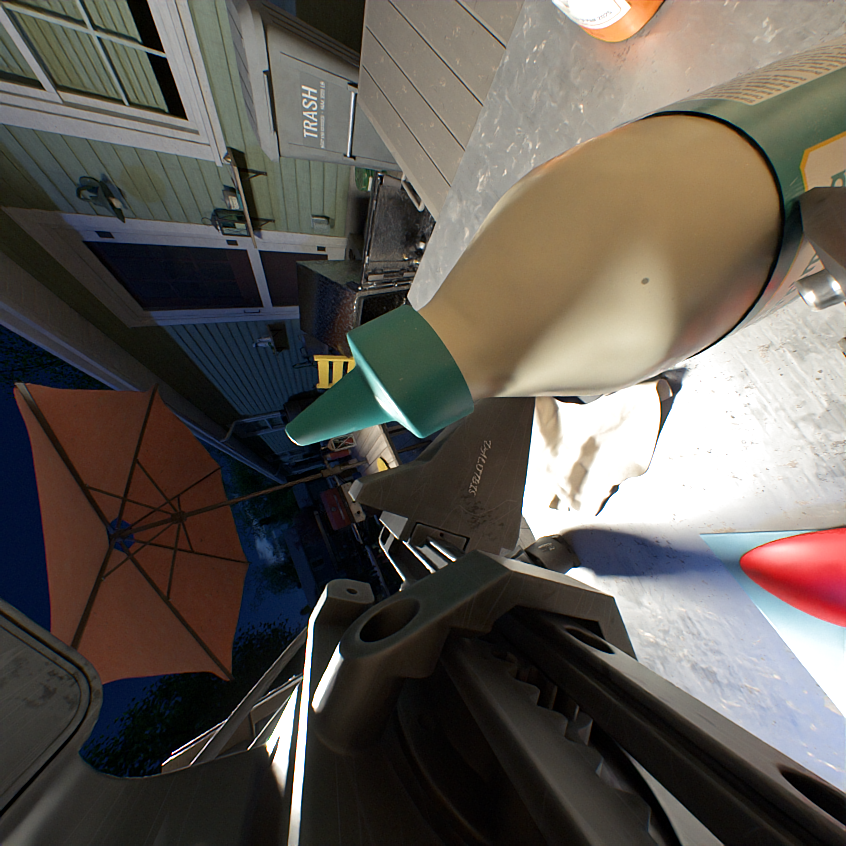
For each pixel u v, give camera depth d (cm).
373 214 114.3
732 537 20.6
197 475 220.0
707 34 14.0
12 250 160.8
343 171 190.1
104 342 239.9
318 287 150.7
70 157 134.3
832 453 15.3
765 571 18.3
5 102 111.4
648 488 25.5
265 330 321.6
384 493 7.6
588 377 5.2
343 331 163.6
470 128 57.2
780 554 17.2
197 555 187.9
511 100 24.2
